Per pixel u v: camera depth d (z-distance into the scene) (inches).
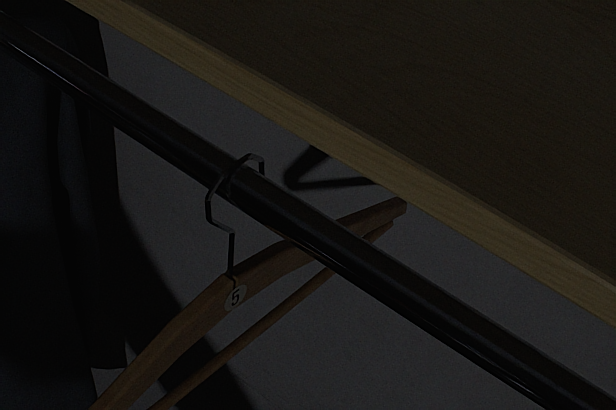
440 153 14.61
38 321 46.43
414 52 16.63
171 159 20.93
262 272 23.85
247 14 17.04
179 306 51.36
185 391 24.44
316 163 36.54
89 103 22.07
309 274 41.08
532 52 17.08
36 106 38.04
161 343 21.94
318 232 19.12
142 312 55.15
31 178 40.01
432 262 35.13
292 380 47.44
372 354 41.25
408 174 14.48
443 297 18.04
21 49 23.12
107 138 46.52
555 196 14.12
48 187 41.62
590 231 13.62
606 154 15.03
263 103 15.91
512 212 13.76
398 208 29.31
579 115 15.76
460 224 14.31
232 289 23.00
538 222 13.66
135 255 51.56
